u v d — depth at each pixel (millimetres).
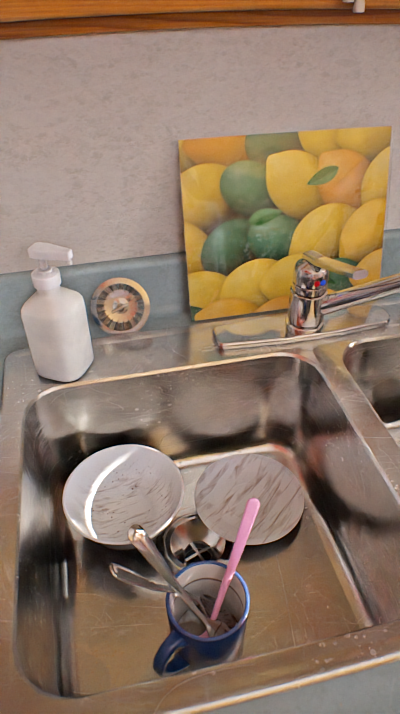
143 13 525
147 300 727
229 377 700
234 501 707
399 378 774
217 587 569
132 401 688
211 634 525
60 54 559
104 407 683
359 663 392
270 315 760
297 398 725
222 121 644
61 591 603
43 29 531
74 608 599
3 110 581
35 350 629
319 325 713
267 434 778
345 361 710
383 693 379
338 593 611
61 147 621
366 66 638
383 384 774
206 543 712
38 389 644
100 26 541
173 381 683
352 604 599
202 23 560
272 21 573
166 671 500
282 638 572
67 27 535
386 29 614
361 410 609
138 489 714
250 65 609
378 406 800
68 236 693
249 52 600
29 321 601
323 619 588
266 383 721
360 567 606
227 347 696
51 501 663
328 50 616
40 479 626
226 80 614
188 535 703
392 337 724
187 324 752
